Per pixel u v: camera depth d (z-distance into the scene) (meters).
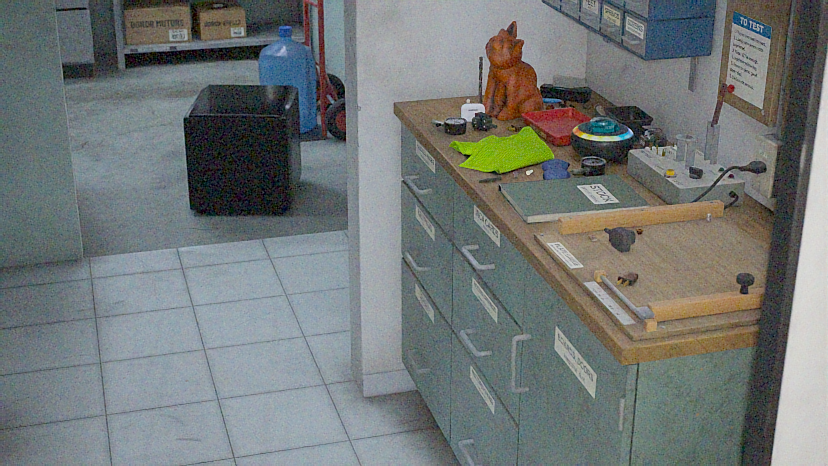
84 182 5.264
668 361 2.038
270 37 7.118
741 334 2.052
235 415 3.522
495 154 2.818
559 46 3.363
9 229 4.416
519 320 2.519
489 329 2.719
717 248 2.340
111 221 4.861
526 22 3.309
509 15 3.288
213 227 4.806
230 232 4.760
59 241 4.484
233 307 4.160
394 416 3.518
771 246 1.358
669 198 2.568
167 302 4.195
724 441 2.139
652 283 2.197
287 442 3.392
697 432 2.114
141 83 6.667
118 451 3.350
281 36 5.728
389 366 3.605
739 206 2.572
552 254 2.324
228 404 3.578
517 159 2.775
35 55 4.209
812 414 1.437
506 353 2.623
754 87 2.528
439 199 2.991
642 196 2.625
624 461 2.099
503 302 2.606
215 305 4.174
